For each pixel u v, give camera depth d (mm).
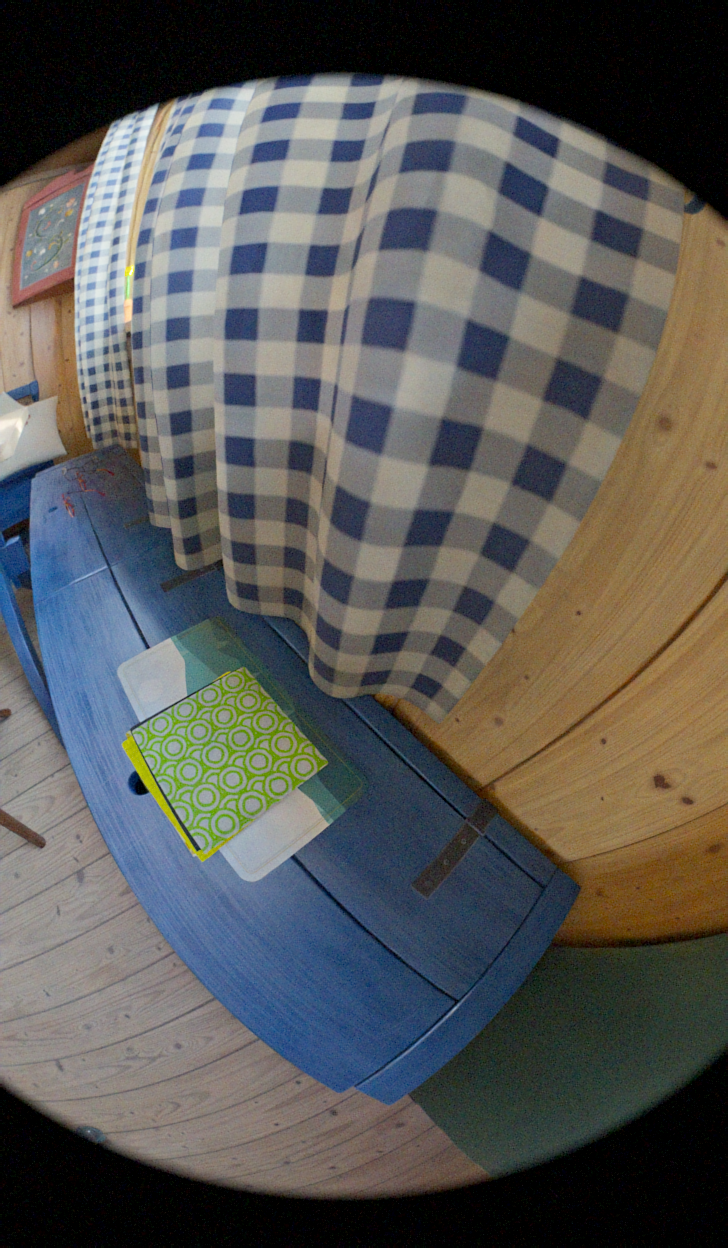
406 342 94
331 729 427
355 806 364
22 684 787
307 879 300
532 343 92
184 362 207
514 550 162
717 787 151
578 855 311
